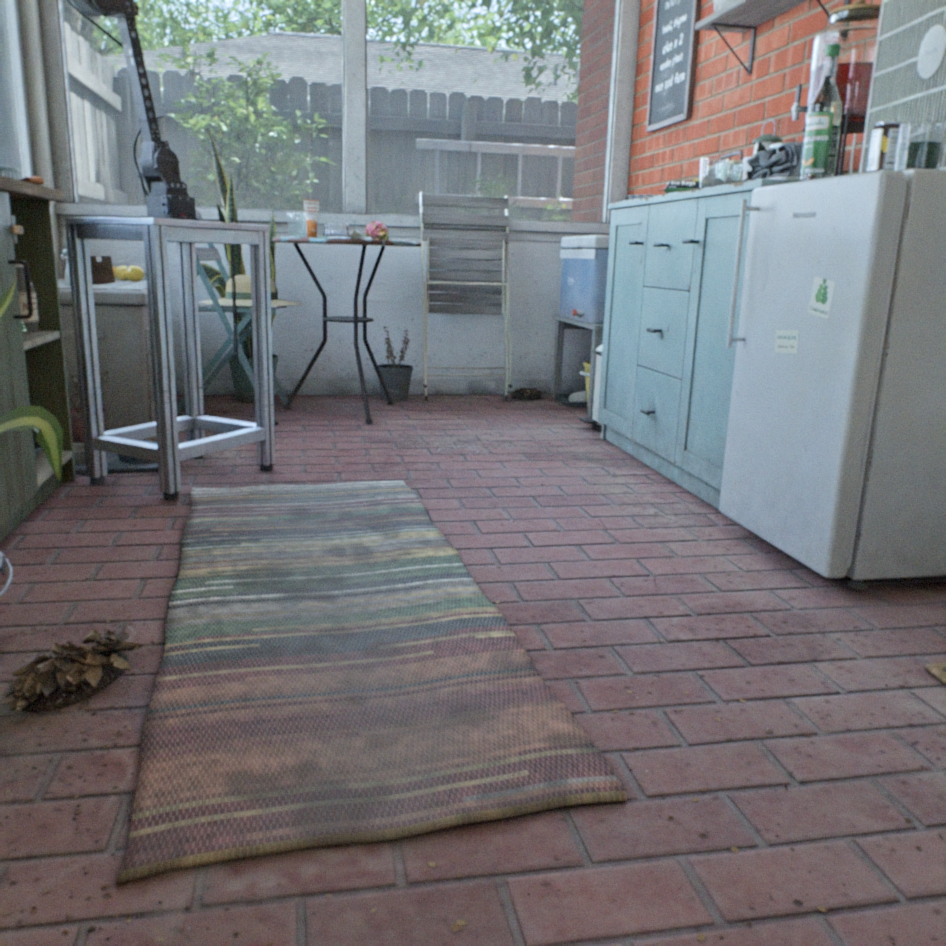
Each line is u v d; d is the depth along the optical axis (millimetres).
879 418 1670
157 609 1602
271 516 2163
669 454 2593
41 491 2236
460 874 937
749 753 1187
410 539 2010
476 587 1730
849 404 1655
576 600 1707
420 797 1055
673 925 876
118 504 2247
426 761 1136
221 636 1479
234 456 2799
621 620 1613
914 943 862
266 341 2532
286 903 889
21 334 1951
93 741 1169
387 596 1680
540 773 1112
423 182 3942
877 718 1290
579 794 1070
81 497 2297
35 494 2029
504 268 3962
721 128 3166
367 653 1438
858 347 1626
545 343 4201
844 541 1725
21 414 1433
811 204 1762
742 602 1716
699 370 2402
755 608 1688
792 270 1835
